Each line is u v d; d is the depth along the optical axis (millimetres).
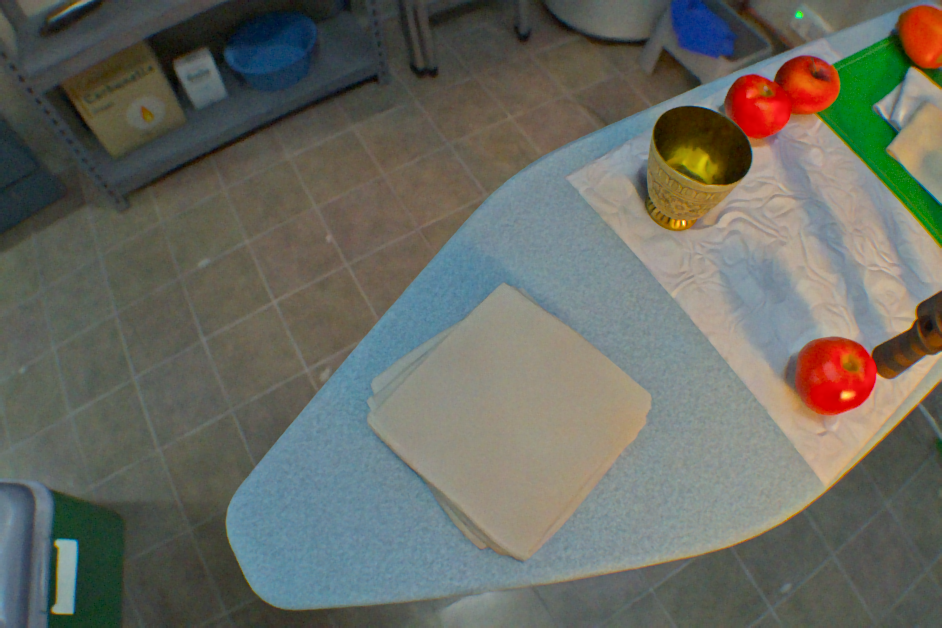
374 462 420
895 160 546
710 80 1579
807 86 518
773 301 476
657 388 445
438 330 463
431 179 1594
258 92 1603
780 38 1595
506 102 1713
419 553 395
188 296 1446
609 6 1640
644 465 421
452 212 1552
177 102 1489
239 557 391
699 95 572
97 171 1390
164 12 1158
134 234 1523
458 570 390
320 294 1451
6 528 847
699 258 491
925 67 593
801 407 437
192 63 1437
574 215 507
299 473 416
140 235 1522
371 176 1597
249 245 1509
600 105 1716
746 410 438
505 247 493
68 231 1530
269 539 396
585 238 498
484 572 390
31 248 1507
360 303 1442
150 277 1468
